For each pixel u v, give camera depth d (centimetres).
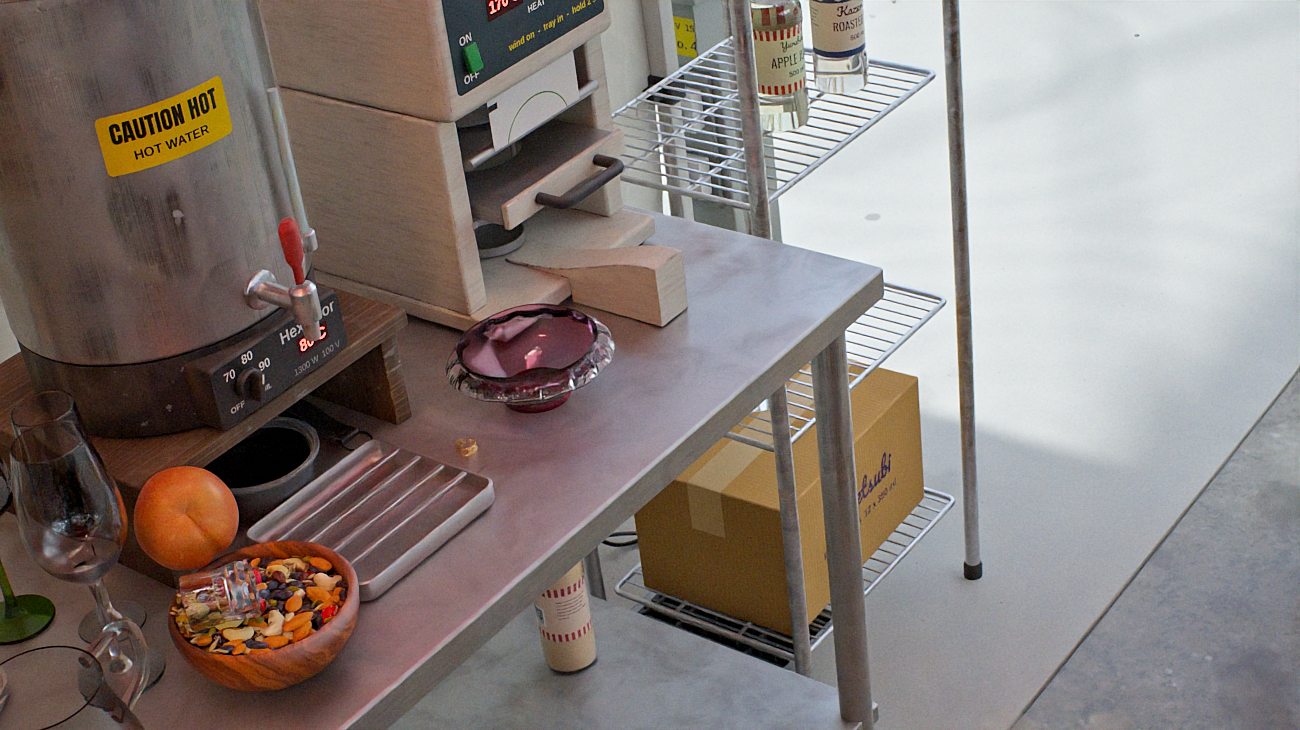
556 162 201.7
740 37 209.1
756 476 256.8
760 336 195.9
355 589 158.6
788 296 201.7
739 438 243.1
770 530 252.9
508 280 205.0
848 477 215.5
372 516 173.8
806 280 204.0
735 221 308.0
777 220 317.4
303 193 206.0
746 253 210.1
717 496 255.3
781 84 234.1
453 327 202.1
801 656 253.1
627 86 283.1
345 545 171.3
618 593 273.0
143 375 167.0
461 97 187.4
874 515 270.8
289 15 193.3
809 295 201.5
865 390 270.7
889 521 275.1
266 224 167.7
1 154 157.2
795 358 195.0
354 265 206.8
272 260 169.3
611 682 244.2
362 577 169.7
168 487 159.9
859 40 241.7
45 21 149.9
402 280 203.2
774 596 258.8
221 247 164.3
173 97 156.5
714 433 186.6
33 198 158.5
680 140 290.7
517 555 170.6
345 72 192.5
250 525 178.6
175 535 159.2
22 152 156.3
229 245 164.8
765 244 211.3
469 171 223.5
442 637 162.4
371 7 185.7
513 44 191.3
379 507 178.0
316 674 160.2
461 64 186.2
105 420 170.1
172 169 158.9
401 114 191.2
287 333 171.6
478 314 199.8
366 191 199.6
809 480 254.8
